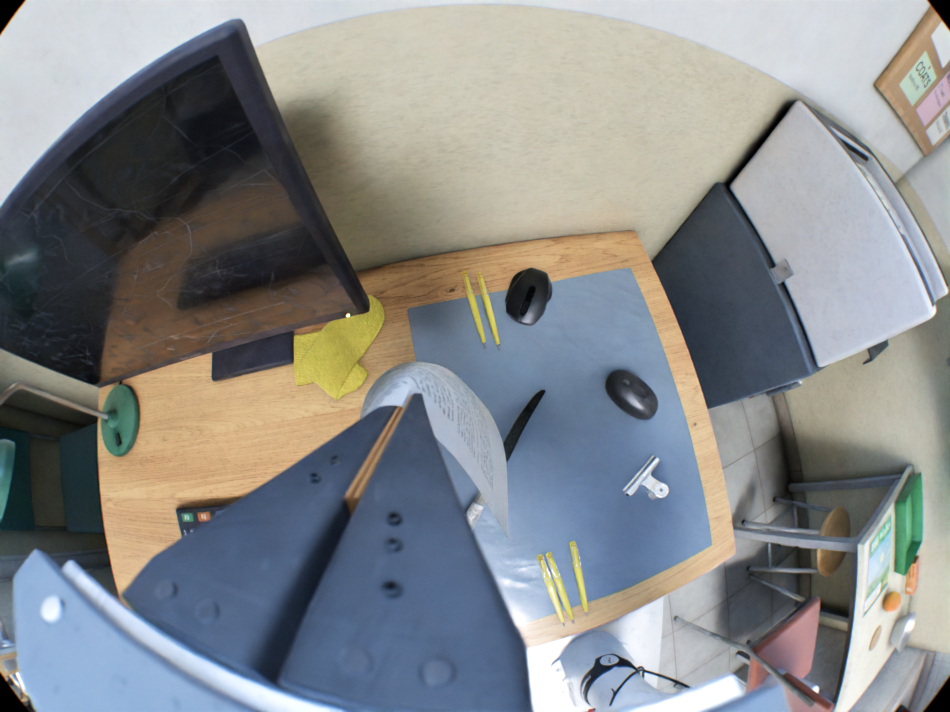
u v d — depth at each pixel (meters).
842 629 0.562
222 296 0.249
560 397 0.502
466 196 0.453
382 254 0.537
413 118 0.307
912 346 0.486
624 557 0.425
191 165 0.125
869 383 0.706
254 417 0.468
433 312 0.536
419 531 0.059
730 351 0.559
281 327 0.338
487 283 0.558
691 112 0.328
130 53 0.098
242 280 0.241
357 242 0.489
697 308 0.639
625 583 0.411
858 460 0.747
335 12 0.167
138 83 0.065
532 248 0.585
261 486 0.068
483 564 0.052
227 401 0.472
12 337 0.120
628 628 0.537
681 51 0.235
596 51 0.247
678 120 0.345
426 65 0.246
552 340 0.530
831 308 0.316
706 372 0.645
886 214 0.181
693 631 0.934
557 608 0.391
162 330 0.256
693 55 0.237
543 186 0.462
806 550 0.967
